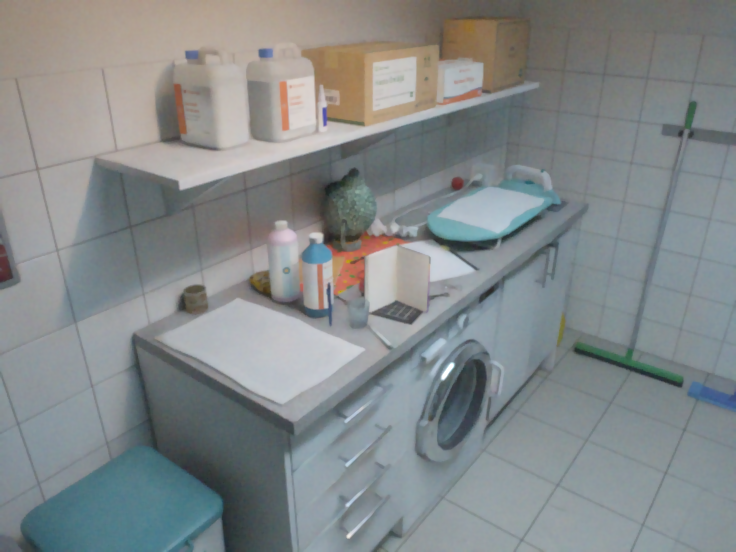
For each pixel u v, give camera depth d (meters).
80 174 1.397
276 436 1.348
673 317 3.004
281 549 1.537
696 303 2.908
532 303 2.472
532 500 2.252
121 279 1.565
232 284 1.892
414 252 1.662
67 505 1.440
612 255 3.090
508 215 2.228
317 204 2.115
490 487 2.314
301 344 1.561
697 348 2.982
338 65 1.676
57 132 1.327
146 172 1.294
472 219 2.191
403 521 2.049
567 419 2.679
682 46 2.555
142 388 1.717
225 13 1.598
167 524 1.390
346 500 1.601
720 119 2.565
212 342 1.570
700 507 2.207
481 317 2.096
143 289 1.629
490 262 2.034
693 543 2.060
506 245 2.169
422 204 2.583
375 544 1.889
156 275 1.651
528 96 3.067
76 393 1.548
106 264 1.517
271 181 1.908
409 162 2.515
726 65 2.479
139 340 1.616
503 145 3.204
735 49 2.438
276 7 1.730
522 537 2.098
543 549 2.050
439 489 2.240
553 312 2.753
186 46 1.532
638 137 2.805
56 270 1.414
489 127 3.015
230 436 1.486
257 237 1.924
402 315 1.701
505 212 2.259
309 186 2.056
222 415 1.472
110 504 1.446
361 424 1.603
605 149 2.921
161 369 1.594
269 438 1.370
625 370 3.022
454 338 1.960
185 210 1.669
